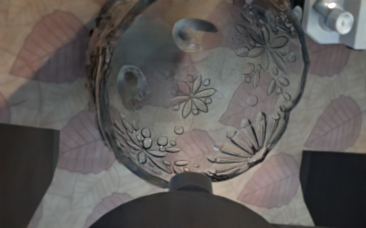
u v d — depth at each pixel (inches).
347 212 9.06
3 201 8.57
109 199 18.52
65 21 16.50
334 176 9.52
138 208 6.76
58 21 16.43
